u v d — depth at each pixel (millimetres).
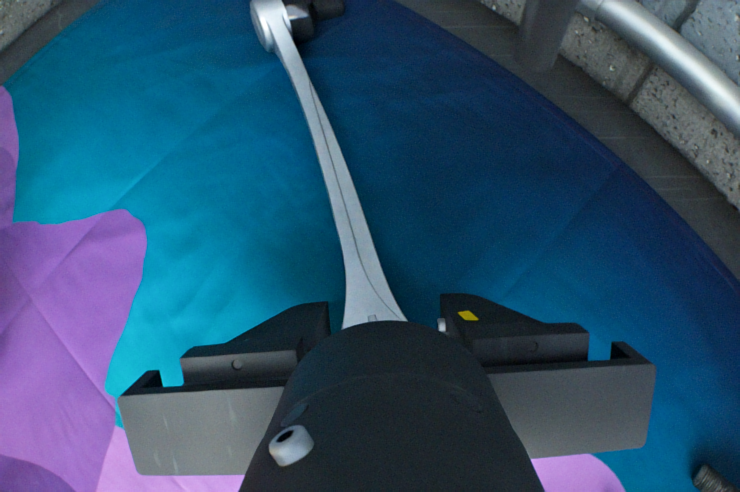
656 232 244
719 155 232
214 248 249
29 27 299
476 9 272
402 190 251
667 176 250
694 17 171
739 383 230
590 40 243
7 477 235
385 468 63
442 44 266
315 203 251
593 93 260
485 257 244
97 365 242
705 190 249
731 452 225
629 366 127
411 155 254
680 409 230
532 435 136
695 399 230
